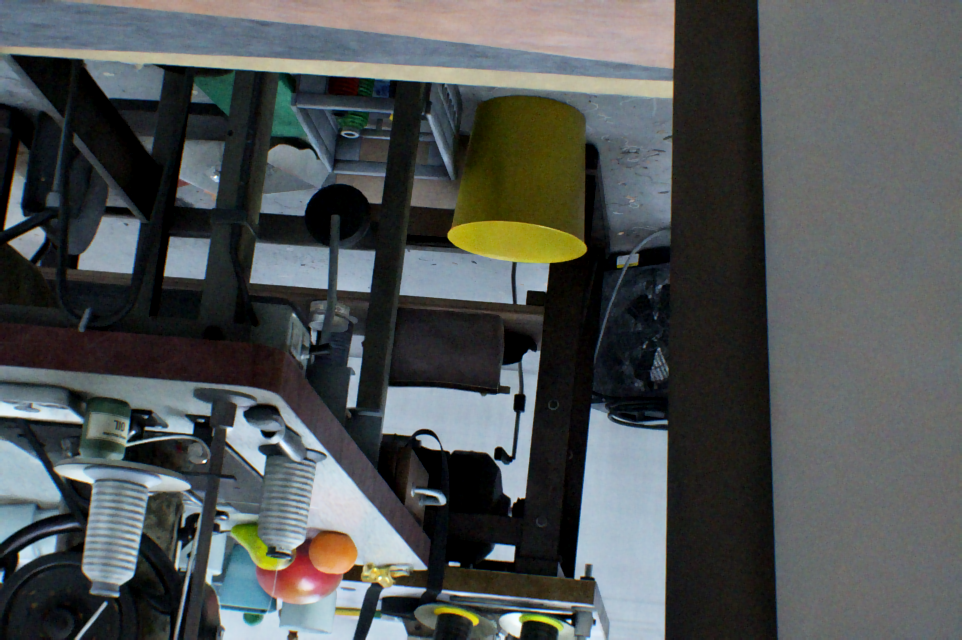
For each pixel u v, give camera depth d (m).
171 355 1.920
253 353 1.914
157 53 0.751
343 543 2.739
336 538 2.740
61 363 1.929
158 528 2.228
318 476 2.343
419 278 4.407
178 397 1.989
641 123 3.341
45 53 0.764
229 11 0.678
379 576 3.016
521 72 0.730
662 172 3.565
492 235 3.400
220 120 3.486
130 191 2.897
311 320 3.450
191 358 1.918
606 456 5.072
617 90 0.736
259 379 1.910
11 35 0.728
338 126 3.355
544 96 3.271
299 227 2.943
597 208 3.647
